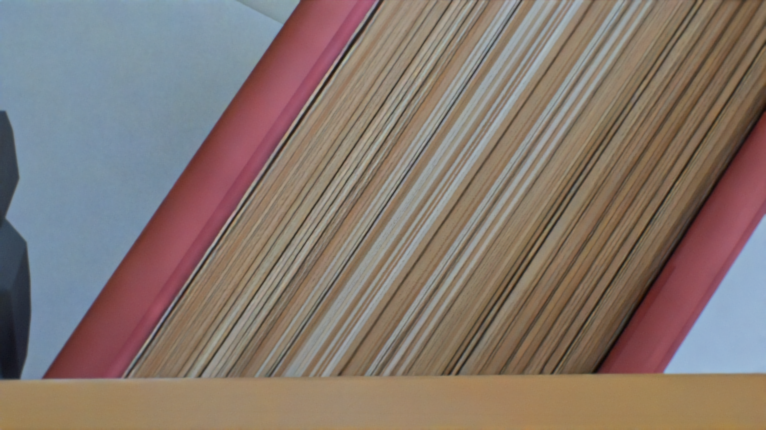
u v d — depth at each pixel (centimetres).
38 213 33.6
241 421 8.3
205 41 34.2
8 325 13.6
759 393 8.5
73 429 8.3
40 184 33.7
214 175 12.1
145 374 12.1
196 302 12.2
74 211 33.6
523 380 8.7
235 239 12.3
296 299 12.3
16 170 13.8
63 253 33.4
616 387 8.6
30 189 33.7
